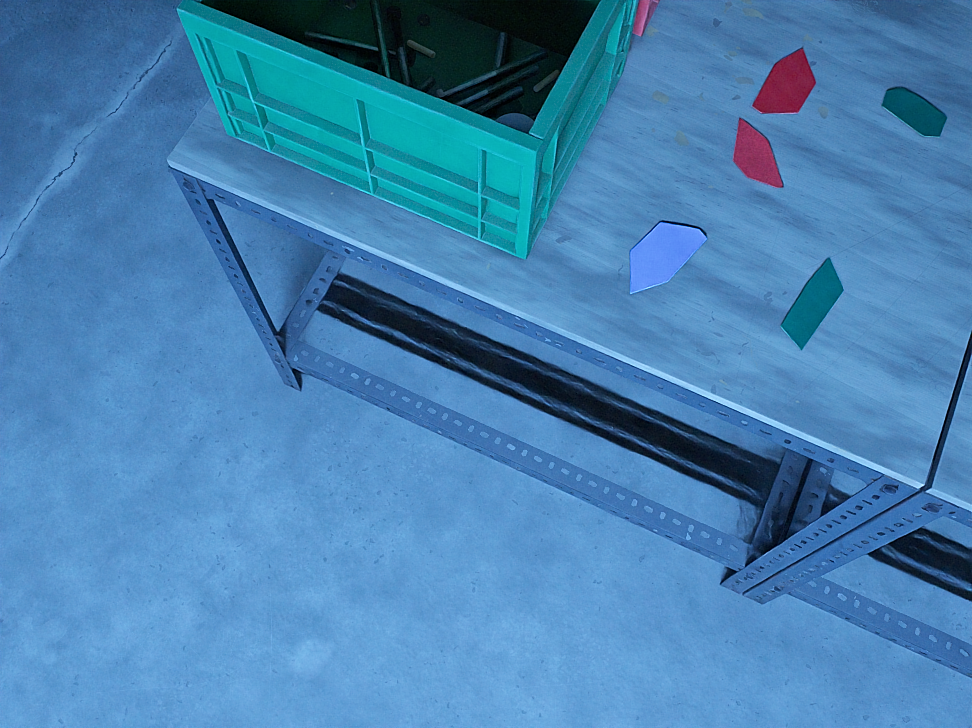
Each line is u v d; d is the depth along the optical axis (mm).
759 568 1514
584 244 1104
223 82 1052
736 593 1704
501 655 1659
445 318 1902
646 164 1146
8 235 1960
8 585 1693
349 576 1707
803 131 1167
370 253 1116
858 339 1062
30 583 1695
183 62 2132
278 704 1624
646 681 1646
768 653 1666
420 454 1794
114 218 1978
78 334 1878
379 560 1718
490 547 1730
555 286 1082
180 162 1139
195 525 1738
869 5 1244
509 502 1762
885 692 1644
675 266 1092
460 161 988
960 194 1136
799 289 1085
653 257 1096
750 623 1685
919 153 1157
